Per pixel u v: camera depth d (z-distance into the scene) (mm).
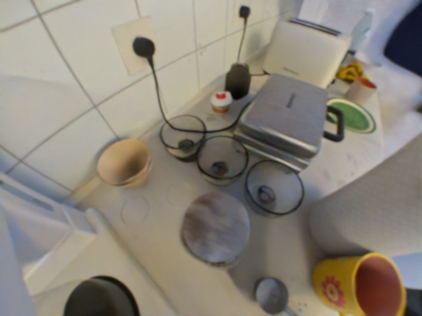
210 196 203
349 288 148
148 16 244
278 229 278
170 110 430
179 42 335
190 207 194
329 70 437
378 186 152
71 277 196
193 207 194
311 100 324
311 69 463
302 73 491
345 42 375
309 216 287
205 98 511
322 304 206
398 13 530
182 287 228
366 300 170
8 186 122
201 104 492
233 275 238
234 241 171
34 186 223
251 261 249
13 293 60
